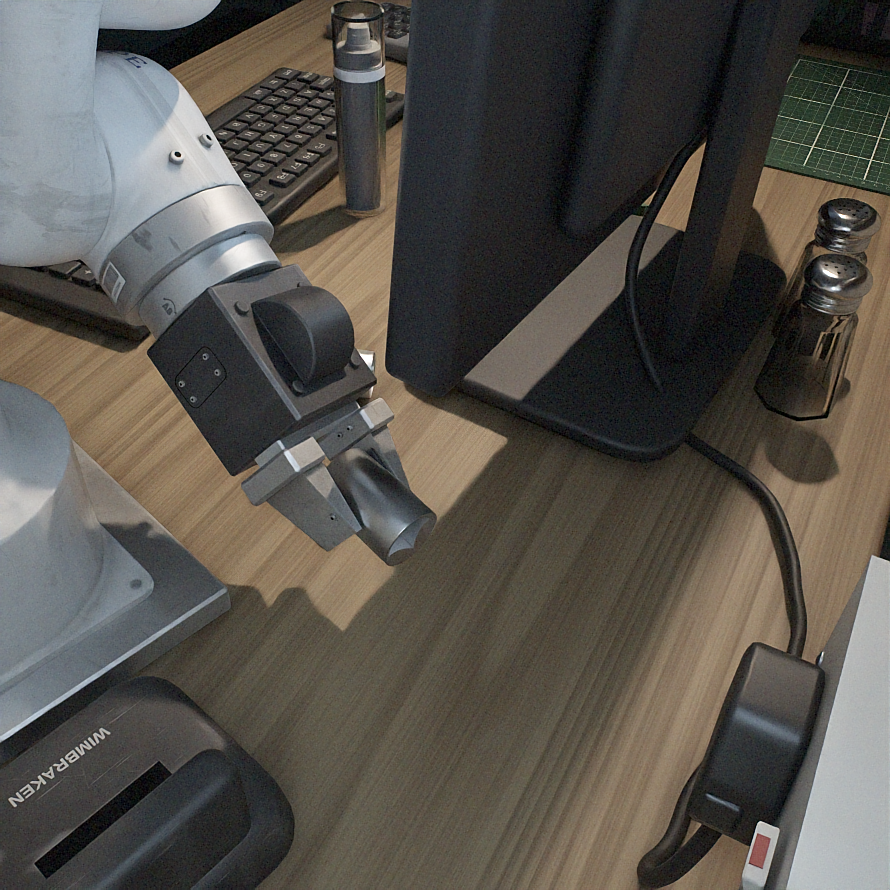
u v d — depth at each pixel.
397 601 0.471
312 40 0.998
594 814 0.395
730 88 0.480
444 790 0.400
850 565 0.497
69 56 0.337
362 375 0.431
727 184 0.510
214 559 0.487
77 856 0.307
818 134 0.866
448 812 0.393
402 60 0.961
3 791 0.363
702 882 0.376
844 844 0.211
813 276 0.531
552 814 0.394
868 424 0.579
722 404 0.589
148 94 0.401
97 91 0.381
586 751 0.415
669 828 0.385
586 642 0.457
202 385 0.407
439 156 0.333
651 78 0.394
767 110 0.512
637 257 0.561
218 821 0.331
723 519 0.518
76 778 0.367
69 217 0.369
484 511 0.517
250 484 0.401
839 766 0.225
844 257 0.539
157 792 0.323
